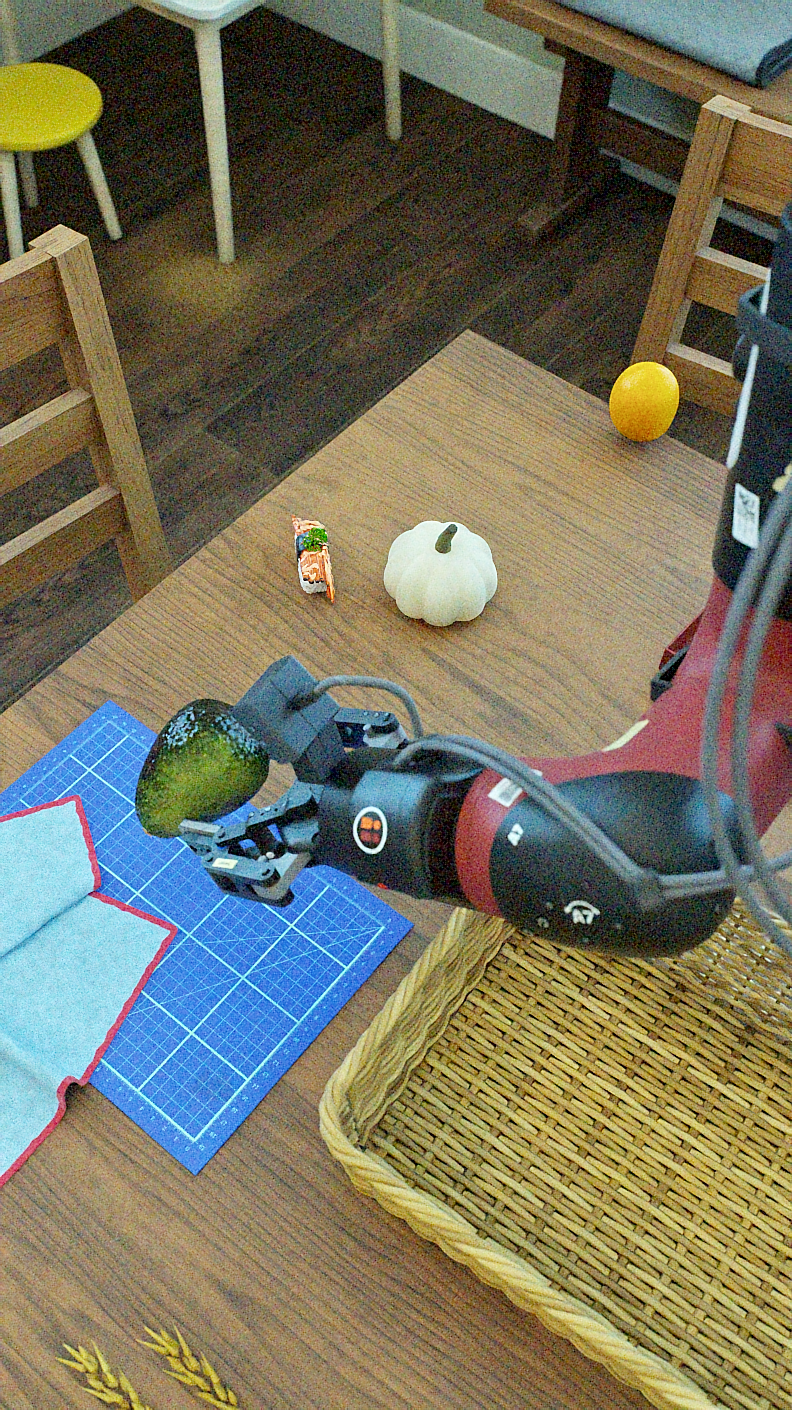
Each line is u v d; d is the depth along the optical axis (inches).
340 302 97.80
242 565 43.19
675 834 22.86
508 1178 31.78
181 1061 33.40
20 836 36.88
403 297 98.39
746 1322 30.09
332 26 118.58
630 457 46.74
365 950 35.33
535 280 100.11
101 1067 33.23
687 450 47.05
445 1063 33.46
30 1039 33.54
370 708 40.05
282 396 91.66
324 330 95.89
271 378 92.70
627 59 86.40
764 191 47.55
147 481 48.63
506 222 104.24
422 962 30.65
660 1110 32.86
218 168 93.84
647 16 85.45
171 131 109.96
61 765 38.38
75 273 41.21
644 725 25.57
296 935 35.52
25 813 37.31
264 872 28.31
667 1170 32.12
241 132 110.23
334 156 108.67
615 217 105.12
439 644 41.57
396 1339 29.92
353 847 26.00
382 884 25.85
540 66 107.88
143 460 47.90
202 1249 30.90
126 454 47.04
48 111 91.55
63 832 37.00
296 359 93.95
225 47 117.89
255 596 42.45
